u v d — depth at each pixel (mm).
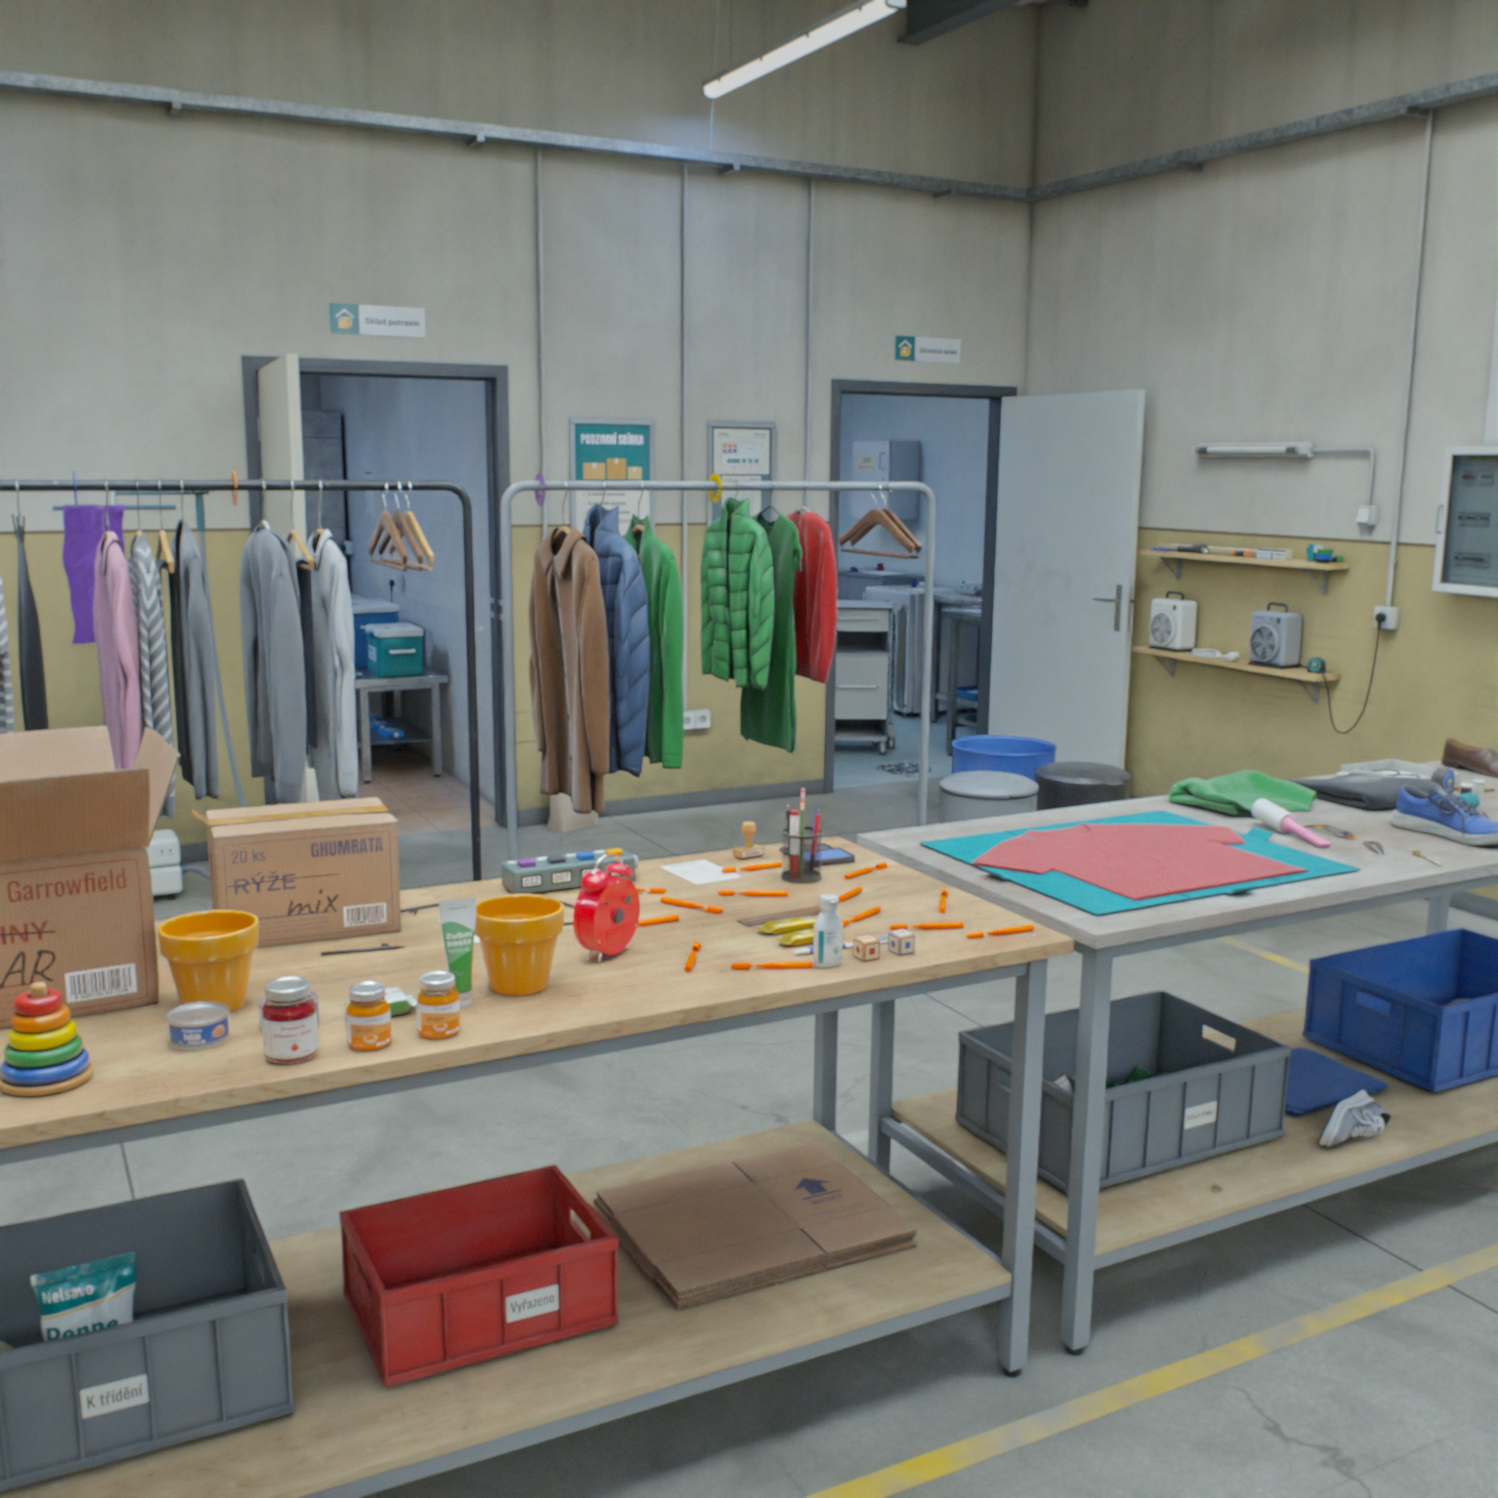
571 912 2677
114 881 2136
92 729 2437
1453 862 3072
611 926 2408
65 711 5858
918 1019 4499
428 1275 2622
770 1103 3894
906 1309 2571
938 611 9590
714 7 6605
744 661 4407
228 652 6112
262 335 5959
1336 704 6121
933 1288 2622
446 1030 2076
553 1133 3706
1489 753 3966
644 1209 2826
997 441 7806
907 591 9872
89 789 2045
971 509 10116
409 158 6105
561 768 4425
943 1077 4071
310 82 5875
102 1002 2155
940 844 3158
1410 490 5717
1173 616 6745
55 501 5710
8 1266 2378
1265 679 6453
